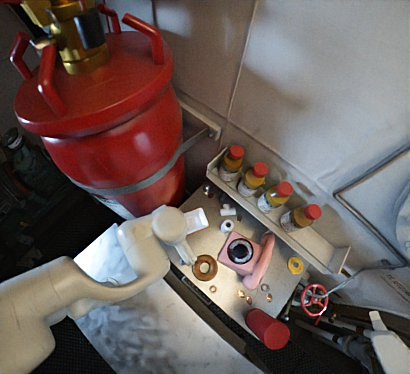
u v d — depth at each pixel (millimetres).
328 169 377
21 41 227
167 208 373
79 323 647
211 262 664
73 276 250
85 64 286
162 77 311
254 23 266
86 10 187
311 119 329
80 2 174
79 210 1612
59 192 1298
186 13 332
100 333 641
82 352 1087
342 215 430
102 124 276
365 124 253
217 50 363
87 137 317
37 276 226
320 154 368
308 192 474
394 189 273
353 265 518
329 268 494
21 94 279
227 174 566
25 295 199
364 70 198
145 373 583
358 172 322
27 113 254
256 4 233
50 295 221
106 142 332
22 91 284
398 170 247
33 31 714
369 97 219
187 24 356
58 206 1348
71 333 1143
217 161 619
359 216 373
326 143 339
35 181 1074
